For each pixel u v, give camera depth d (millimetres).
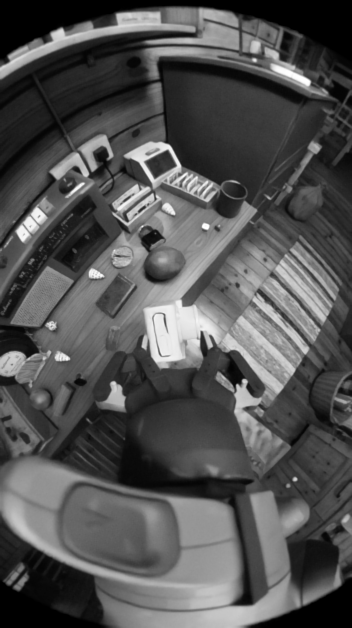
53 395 401
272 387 1085
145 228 434
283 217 1206
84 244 379
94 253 404
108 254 431
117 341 401
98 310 417
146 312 186
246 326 1130
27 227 228
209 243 425
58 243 285
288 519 166
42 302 354
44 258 279
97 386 127
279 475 832
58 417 394
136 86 194
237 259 1180
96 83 126
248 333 1126
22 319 322
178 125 359
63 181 229
